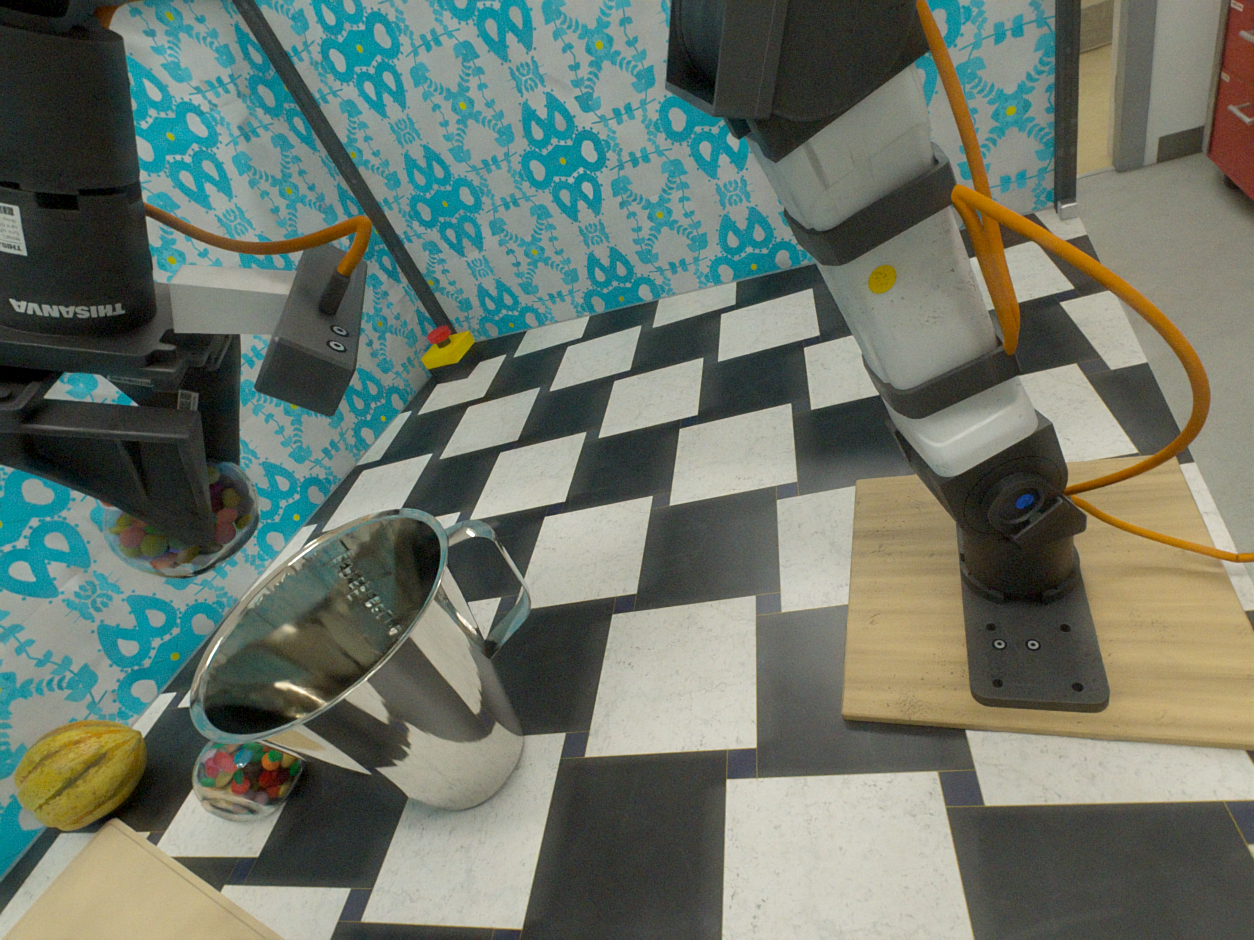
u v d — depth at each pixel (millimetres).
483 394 1026
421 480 889
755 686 467
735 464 663
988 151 784
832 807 389
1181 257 1903
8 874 611
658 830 417
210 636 791
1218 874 305
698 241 962
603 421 826
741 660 488
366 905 453
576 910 399
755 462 654
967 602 434
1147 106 2237
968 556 430
